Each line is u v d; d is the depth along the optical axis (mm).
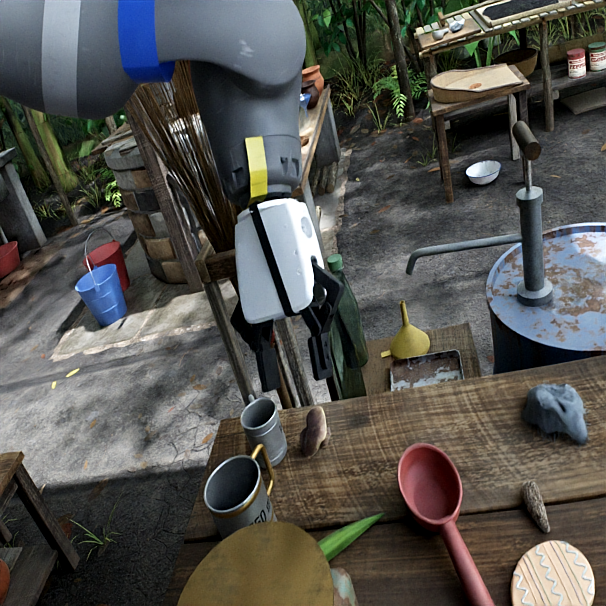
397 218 3122
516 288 970
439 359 1121
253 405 733
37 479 2328
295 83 576
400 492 577
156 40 505
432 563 548
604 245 982
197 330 2873
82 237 4833
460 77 3077
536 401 623
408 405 727
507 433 640
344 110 4984
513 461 608
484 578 518
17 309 3988
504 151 3351
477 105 3443
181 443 2202
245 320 637
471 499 589
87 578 1817
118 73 516
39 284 4248
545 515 537
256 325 608
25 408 2831
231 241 1005
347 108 4987
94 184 5814
